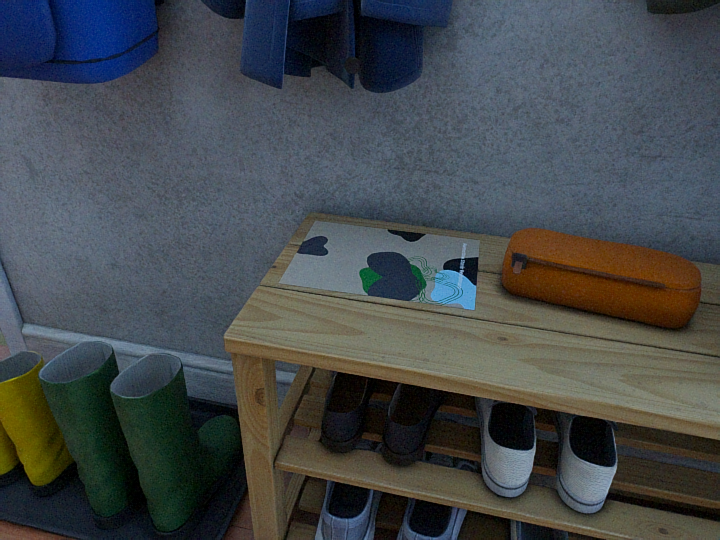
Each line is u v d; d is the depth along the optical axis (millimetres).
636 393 569
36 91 902
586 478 669
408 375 596
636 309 650
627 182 769
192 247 993
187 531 923
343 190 871
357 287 710
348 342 623
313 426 809
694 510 1000
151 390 863
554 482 874
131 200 970
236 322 647
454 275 739
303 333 634
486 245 806
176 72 833
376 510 897
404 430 718
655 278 631
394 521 890
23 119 935
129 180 950
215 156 890
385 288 710
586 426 788
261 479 763
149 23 716
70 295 1122
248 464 753
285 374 1091
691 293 624
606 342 634
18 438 908
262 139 857
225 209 937
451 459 892
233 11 653
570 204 802
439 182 829
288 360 624
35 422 912
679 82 694
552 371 593
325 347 615
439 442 780
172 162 913
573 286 662
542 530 869
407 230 836
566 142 760
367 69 683
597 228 812
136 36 695
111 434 860
